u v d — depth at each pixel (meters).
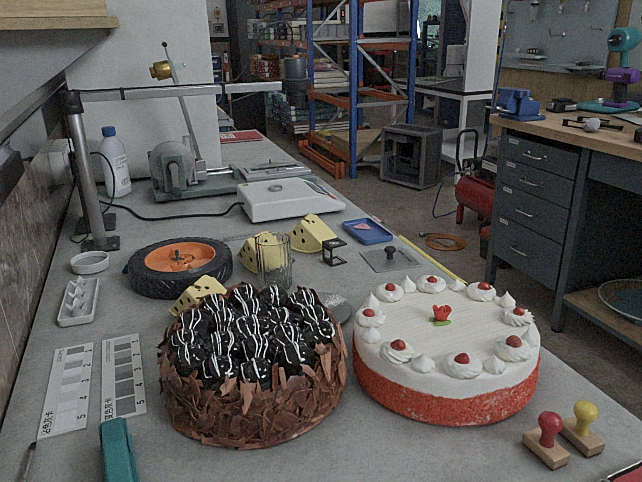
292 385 0.600
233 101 4.774
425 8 9.008
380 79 9.724
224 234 1.226
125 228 1.277
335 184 4.342
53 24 0.839
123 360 0.767
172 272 0.945
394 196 4.008
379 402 0.673
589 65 2.583
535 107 2.196
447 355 0.623
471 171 3.228
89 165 1.097
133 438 0.624
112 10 1.468
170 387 0.625
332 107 5.791
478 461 0.580
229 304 0.743
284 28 5.635
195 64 1.594
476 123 5.979
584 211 2.013
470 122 5.946
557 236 2.122
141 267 0.969
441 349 0.658
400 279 0.992
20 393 0.706
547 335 2.208
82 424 0.645
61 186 1.433
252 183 1.412
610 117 2.193
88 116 1.545
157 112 1.606
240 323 0.672
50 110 1.390
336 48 9.203
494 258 2.575
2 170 0.825
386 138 4.272
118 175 1.489
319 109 5.742
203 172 1.512
